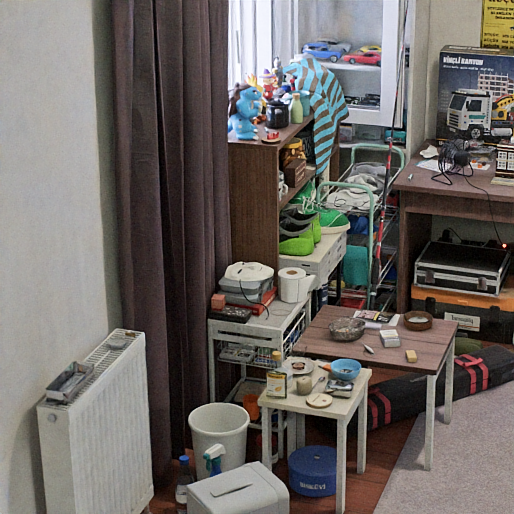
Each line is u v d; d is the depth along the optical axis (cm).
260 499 375.1
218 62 416.4
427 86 541.6
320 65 495.5
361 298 529.9
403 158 523.6
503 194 481.5
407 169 510.3
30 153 325.3
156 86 377.3
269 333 424.0
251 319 429.9
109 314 384.4
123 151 364.4
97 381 349.8
